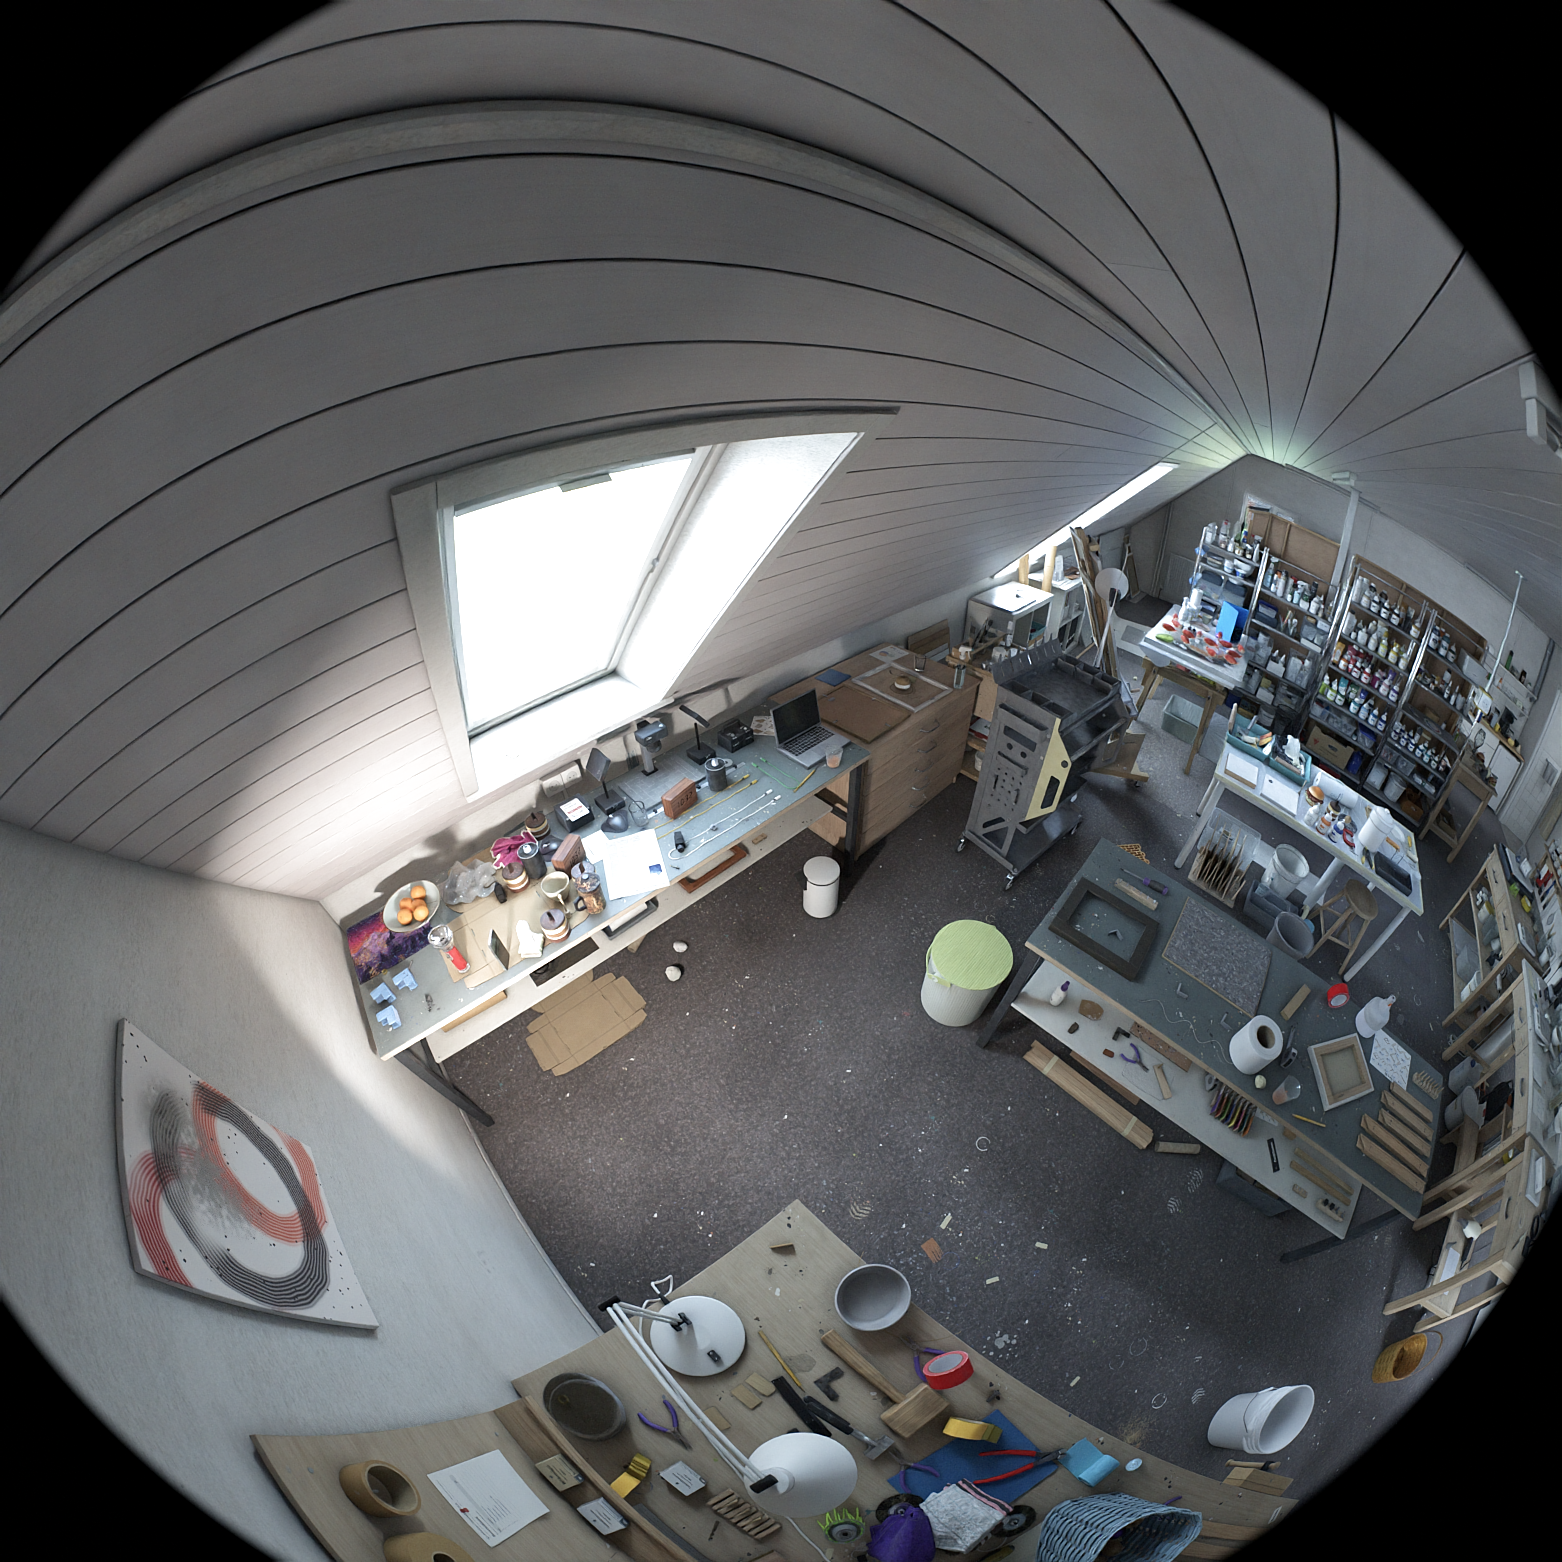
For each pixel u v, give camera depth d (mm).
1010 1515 281
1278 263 174
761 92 157
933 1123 1848
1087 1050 1594
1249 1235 1089
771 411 716
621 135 188
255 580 420
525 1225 1552
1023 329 695
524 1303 1033
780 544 1251
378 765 1095
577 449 577
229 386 211
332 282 198
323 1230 555
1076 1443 399
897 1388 624
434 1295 717
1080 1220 1417
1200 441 2310
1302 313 248
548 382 455
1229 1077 1070
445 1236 986
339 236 163
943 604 3614
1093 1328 1056
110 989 394
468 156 159
